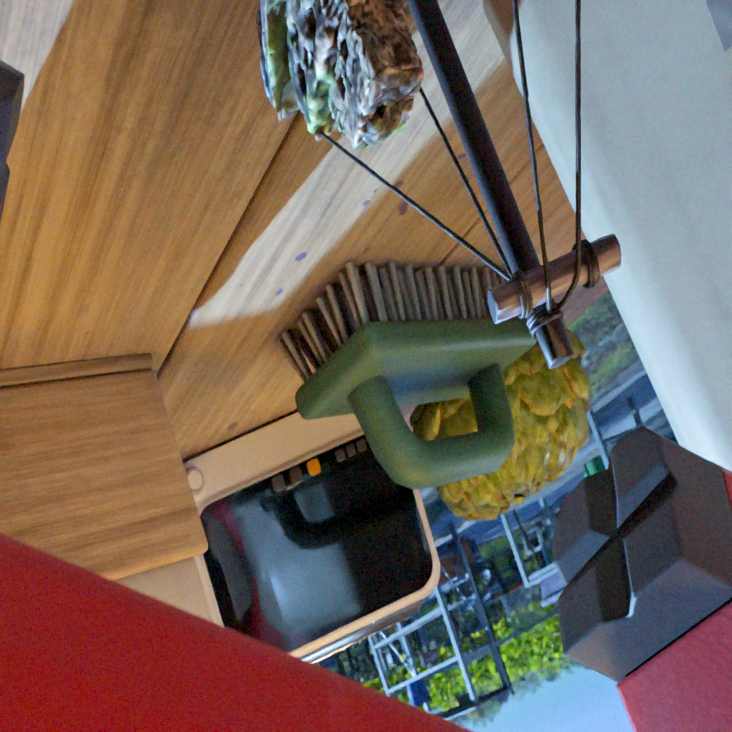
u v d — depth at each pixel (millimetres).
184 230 340
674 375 232
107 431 393
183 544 400
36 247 309
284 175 337
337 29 178
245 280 397
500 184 149
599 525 101
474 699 8627
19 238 301
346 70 179
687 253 219
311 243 394
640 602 92
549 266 142
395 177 375
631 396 7041
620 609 95
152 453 404
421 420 626
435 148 368
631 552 94
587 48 228
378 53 168
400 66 170
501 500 619
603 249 140
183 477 410
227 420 547
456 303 487
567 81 235
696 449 233
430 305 502
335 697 51
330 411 465
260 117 300
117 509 385
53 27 230
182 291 381
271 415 574
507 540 13301
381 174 367
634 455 97
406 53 172
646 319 235
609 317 4632
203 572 572
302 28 185
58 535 366
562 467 605
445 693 13918
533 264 147
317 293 442
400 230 421
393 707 53
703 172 211
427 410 617
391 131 182
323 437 585
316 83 189
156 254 347
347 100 184
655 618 94
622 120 225
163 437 410
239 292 405
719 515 93
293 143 321
